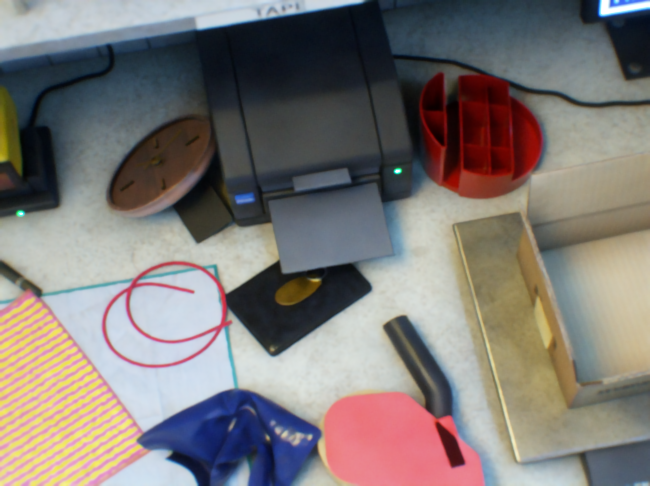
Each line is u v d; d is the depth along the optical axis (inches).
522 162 57.49
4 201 57.28
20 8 35.50
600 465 50.07
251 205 54.60
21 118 59.94
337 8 53.87
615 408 50.45
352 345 54.27
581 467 51.55
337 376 53.71
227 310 55.24
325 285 54.98
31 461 52.61
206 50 53.27
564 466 51.60
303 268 52.94
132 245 56.81
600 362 51.11
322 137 52.25
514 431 50.25
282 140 52.18
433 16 61.32
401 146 52.44
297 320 54.26
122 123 59.56
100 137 59.29
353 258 53.03
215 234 56.85
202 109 59.68
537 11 61.16
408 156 52.77
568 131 58.25
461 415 52.72
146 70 60.77
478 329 54.31
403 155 52.65
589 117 58.51
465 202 56.94
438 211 56.81
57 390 53.81
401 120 52.32
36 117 59.93
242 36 53.49
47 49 35.87
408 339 52.63
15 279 55.74
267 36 53.43
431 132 56.53
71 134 59.44
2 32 35.59
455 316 54.62
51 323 55.24
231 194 53.25
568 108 58.77
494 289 52.89
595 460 50.15
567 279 52.72
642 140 57.86
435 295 55.08
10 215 57.44
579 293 52.43
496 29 60.82
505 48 60.34
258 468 49.87
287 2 35.69
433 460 49.76
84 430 53.05
